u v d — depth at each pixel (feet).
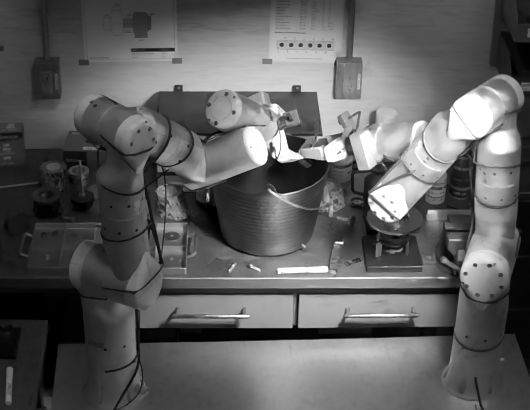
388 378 10.669
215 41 12.370
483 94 9.322
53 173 12.041
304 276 11.103
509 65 11.903
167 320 11.415
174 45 12.373
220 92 9.977
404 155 10.022
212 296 11.288
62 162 12.213
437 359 10.891
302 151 11.045
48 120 12.773
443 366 10.811
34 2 12.081
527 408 10.354
